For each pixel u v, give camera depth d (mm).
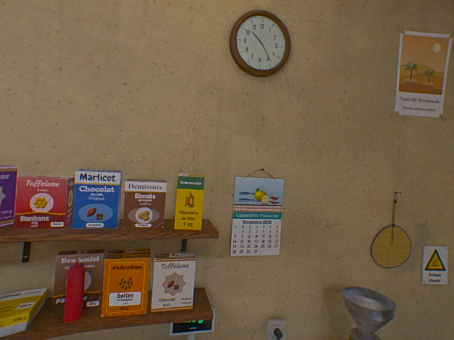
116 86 1177
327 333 1480
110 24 1163
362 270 1519
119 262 1036
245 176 1334
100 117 1167
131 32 1184
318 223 1442
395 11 1500
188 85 1250
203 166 1282
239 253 1336
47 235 939
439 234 1635
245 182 1331
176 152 1249
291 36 1362
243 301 1357
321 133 1425
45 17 1107
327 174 1443
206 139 1280
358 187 1492
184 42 1239
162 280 1076
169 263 1080
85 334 1189
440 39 1573
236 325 1353
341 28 1427
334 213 1462
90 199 1032
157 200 1090
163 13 1212
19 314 959
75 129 1146
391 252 1549
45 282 1144
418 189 1588
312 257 1441
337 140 1449
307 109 1400
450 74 1604
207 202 1293
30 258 1127
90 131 1160
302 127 1398
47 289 1111
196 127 1266
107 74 1167
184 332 1164
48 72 1115
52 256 1145
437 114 1595
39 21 1103
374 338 1271
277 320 1384
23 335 949
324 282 1464
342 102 1447
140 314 1058
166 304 1084
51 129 1125
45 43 1109
